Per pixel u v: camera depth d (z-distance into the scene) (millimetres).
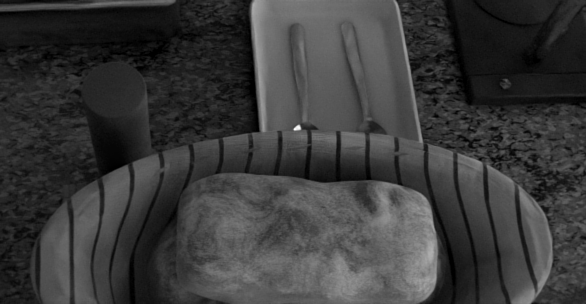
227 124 912
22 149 874
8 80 903
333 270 588
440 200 713
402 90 928
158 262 643
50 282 610
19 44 913
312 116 919
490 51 970
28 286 817
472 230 709
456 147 933
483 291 675
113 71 691
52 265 615
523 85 950
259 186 612
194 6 967
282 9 961
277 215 598
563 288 881
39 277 612
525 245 669
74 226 631
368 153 690
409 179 707
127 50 934
